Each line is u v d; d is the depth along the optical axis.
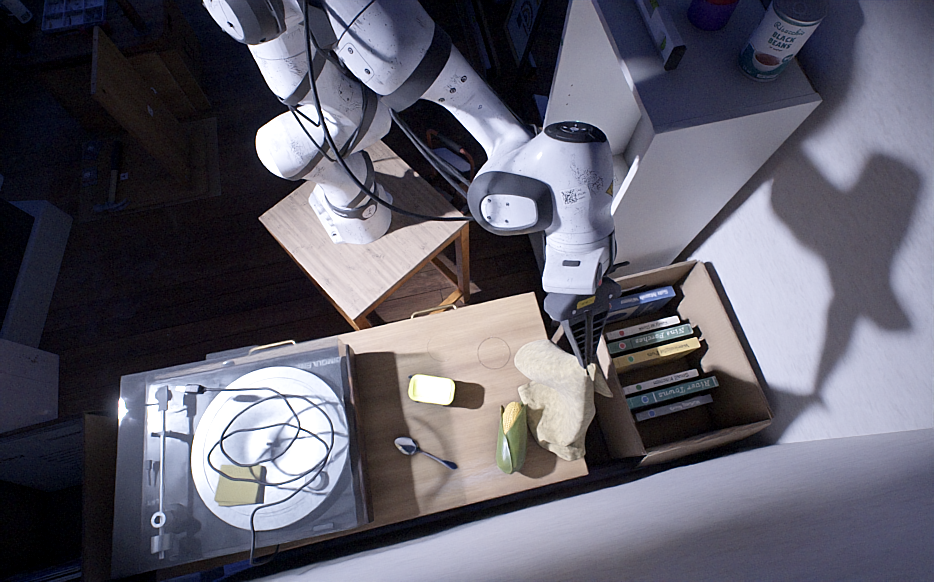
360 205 1.079
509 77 2.152
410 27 0.533
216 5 0.559
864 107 0.743
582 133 0.551
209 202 1.958
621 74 1.181
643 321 1.428
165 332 1.771
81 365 1.734
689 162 0.864
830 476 0.553
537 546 0.566
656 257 1.299
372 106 0.877
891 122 0.707
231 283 1.834
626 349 1.244
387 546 0.980
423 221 1.225
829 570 0.270
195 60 2.139
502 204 0.593
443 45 0.565
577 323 0.716
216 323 1.780
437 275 1.830
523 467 1.007
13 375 1.536
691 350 1.263
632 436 1.078
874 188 0.755
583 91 1.206
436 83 0.607
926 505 0.348
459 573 0.520
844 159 0.796
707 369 1.288
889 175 0.727
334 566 0.861
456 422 1.040
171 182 1.969
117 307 1.808
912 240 0.715
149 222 1.931
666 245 1.231
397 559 0.750
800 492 0.504
